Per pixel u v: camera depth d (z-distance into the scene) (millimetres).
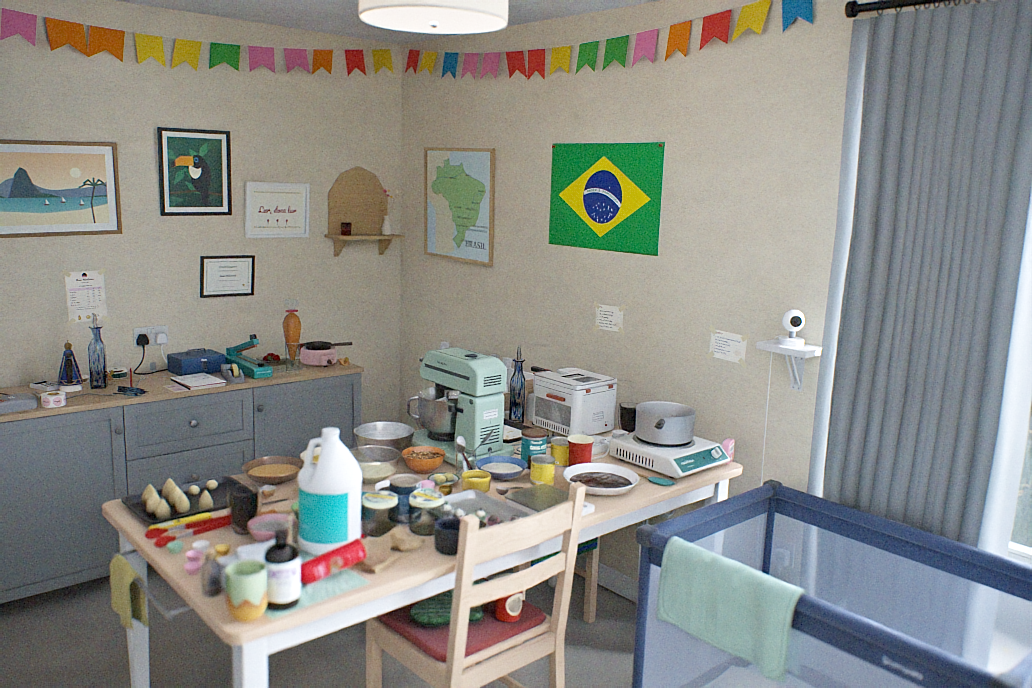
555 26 3501
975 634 2335
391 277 4510
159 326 3748
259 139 3917
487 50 3834
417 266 4415
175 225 3731
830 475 2683
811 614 1986
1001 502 2313
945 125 2323
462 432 2809
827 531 2643
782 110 2769
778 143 2791
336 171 4199
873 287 2518
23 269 3372
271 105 3928
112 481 3291
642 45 3145
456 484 2620
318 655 3017
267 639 1839
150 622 3198
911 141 2395
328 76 4090
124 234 3599
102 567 3314
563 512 2246
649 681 2420
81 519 3238
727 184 2953
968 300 2320
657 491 2618
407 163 4392
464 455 2645
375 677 2426
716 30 2891
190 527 2212
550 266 3663
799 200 2754
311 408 3811
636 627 2415
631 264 3318
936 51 2324
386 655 3031
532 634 2352
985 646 2394
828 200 2680
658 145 3158
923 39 2349
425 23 2364
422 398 2899
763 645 2064
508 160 3800
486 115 3884
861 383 2575
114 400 3246
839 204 2602
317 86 4061
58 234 3418
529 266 3764
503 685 2875
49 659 2937
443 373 2854
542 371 3279
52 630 3120
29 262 3382
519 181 3759
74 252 3483
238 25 3770
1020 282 2228
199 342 3887
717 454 2810
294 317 3694
